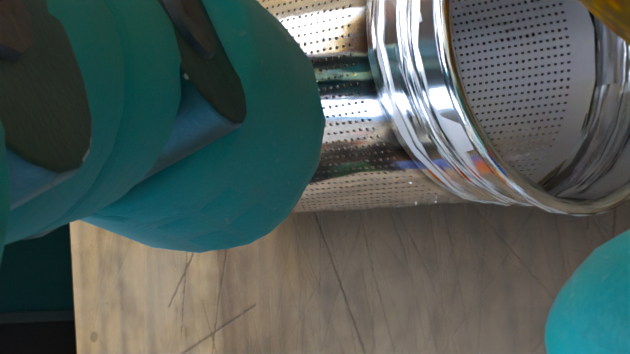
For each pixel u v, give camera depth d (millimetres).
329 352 259
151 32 83
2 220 53
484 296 234
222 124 93
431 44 176
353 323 255
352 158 198
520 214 229
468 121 174
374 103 188
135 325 301
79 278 317
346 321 256
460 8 232
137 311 301
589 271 122
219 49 100
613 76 211
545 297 225
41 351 850
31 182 58
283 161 110
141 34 81
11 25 61
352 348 255
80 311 316
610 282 119
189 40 92
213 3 102
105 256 310
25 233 76
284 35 112
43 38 65
